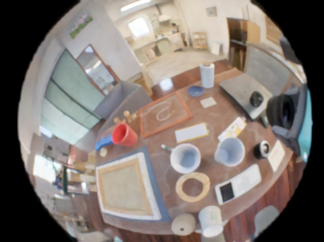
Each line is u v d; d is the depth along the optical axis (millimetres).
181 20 2044
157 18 1731
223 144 228
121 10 794
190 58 2261
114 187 316
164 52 2953
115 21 1428
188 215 168
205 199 199
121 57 1252
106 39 833
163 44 2642
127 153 399
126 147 425
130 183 309
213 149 281
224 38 1304
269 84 570
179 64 2224
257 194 111
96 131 2061
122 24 1681
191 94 444
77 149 2200
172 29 2431
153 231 160
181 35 2647
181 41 2646
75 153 2160
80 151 2016
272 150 154
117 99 1134
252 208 278
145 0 674
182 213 193
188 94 457
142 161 330
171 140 360
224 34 1185
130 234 482
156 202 240
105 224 591
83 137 2342
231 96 331
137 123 482
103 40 820
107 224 597
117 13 919
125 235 457
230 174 211
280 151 123
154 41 2445
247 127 258
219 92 391
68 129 1820
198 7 870
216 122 326
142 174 301
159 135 393
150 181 294
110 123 723
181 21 2096
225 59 1721
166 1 1042
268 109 80
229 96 346
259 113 224
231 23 542
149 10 1429
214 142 292
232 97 327
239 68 1189
